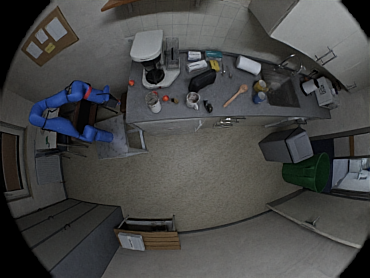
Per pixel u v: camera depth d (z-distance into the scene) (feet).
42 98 2.344
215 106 2.870
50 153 2.481
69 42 1.189
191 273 2.390
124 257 2.761
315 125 5.246
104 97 1.694
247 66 2.804
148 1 1.174
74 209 3.249
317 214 2.916
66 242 1.149
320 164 4.580
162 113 2.695
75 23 0.834
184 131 4.767
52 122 1.122
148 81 2.579
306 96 3.480
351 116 2.523
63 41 1.021
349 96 2.412
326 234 1.547
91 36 1.474
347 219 1.236
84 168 4.788
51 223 1.420
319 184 4.188
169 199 5.279
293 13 0.658
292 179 5.267
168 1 1.278
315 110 3.504
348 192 4.489
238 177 5.801
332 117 3.881
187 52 2.918
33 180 1.848
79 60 1.992
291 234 3.114
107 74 3.169
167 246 3.634
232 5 1.399
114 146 3.002
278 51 2.651
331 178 7.151
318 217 2.525
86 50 1.804
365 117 1.540
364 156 3.111
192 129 4.471
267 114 3.057
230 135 5.959
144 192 5.160
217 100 2.894
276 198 5.986
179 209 5.281
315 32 0.776
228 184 5.702
